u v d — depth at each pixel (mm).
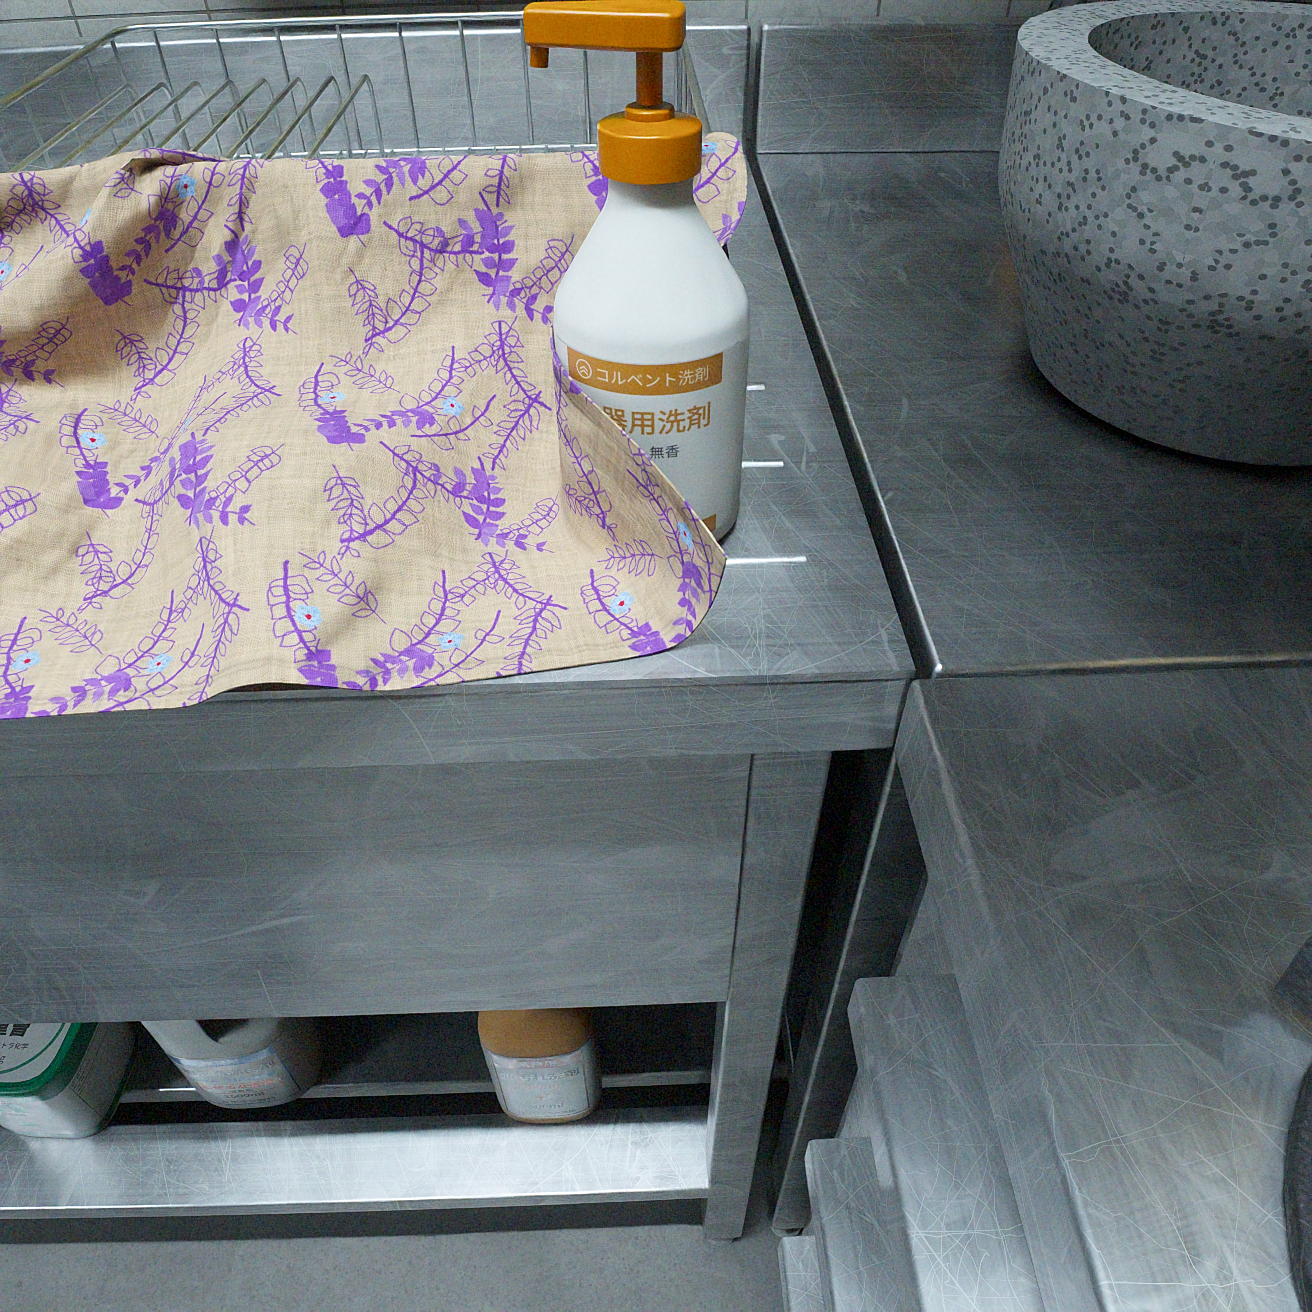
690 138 306
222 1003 533
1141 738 326
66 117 716
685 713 360
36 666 351
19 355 412
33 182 401
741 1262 911
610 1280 901
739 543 403
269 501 359
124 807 411
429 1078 865
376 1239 926
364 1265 910
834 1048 627
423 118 731
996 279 590
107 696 340
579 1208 946
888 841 468
